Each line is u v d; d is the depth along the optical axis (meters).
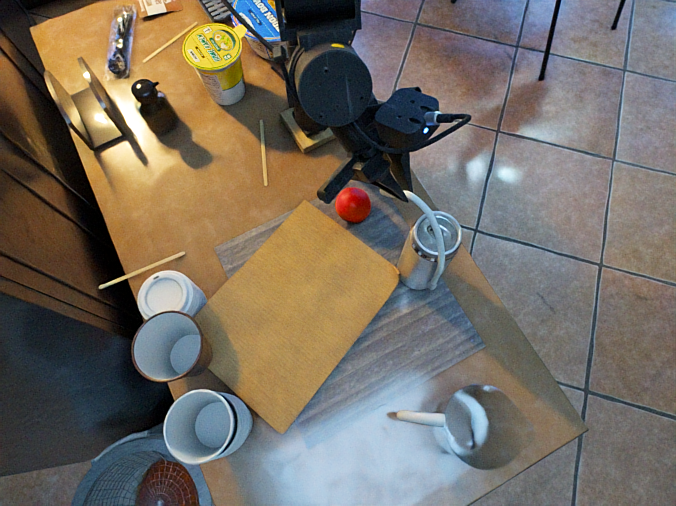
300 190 0.765
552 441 0.627
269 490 0.609
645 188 1.716
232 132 0.806
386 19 2.018
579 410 1.447
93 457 1.345
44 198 0.609
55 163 0.731
